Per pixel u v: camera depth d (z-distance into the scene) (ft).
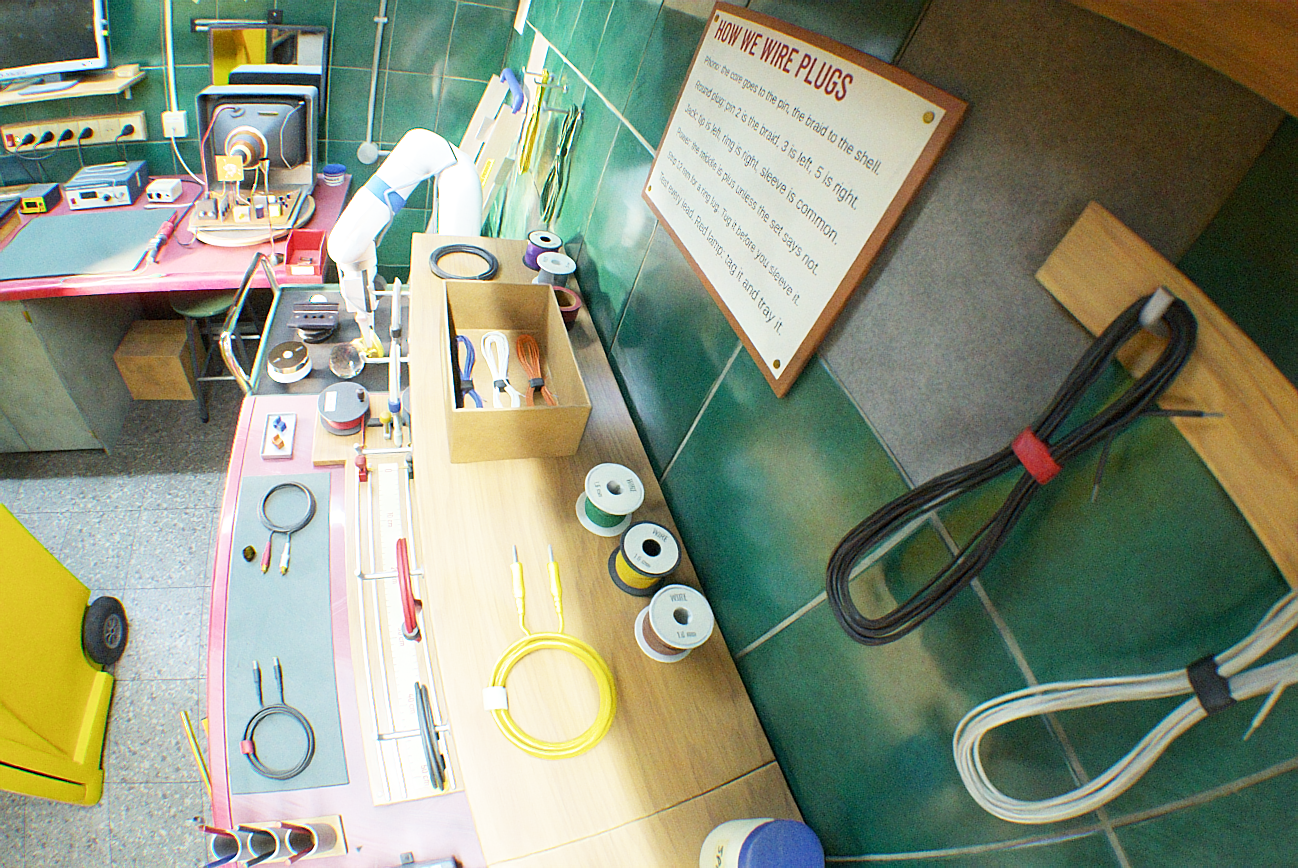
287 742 1.555
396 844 1.473
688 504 1.602
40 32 1.857
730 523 1.405
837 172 0.964
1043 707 0.536
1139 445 0.520
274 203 3.695
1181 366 0.417
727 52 1.255
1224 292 0.403
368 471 2.548
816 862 0.816
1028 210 0.650
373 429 2.760
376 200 2.515
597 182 2.216
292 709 1.636
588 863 0.876
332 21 3.679
